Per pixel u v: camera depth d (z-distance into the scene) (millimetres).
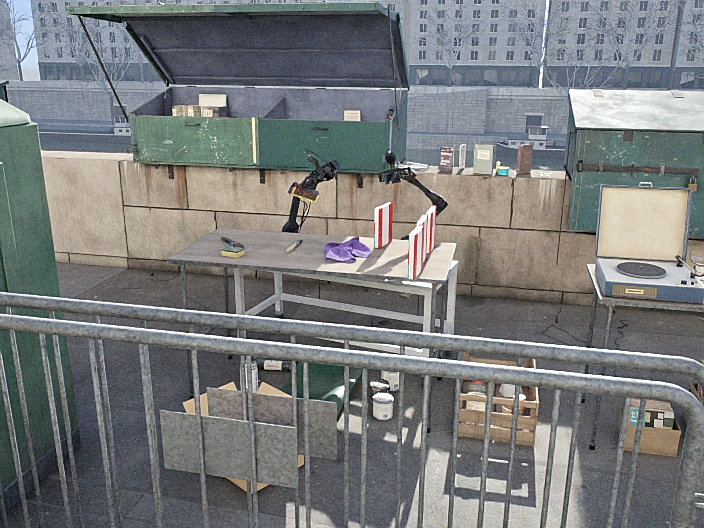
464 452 2877
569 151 4556
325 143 4605
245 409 1630
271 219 4987
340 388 3279
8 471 2472
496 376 1299
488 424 1346
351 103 5134
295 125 4616
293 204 3678
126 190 5197
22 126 2414
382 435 3005
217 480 2679
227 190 5000
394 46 4572
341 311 4478
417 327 4218
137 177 5141
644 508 2525
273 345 1404
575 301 4628
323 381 3463
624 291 2663
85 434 3001
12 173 2381
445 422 3116
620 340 4038
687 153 4007
